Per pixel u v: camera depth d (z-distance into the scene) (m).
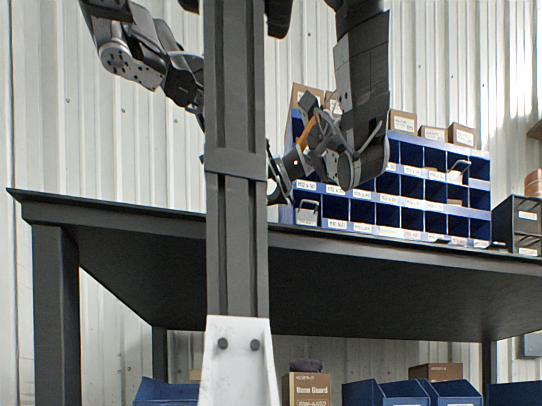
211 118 0.210
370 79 0.340
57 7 0.954
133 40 0.406
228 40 0.213
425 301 0.758
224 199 0.222
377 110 0.362
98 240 0.458
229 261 0.214
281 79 1.144
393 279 0.619
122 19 0.355
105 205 0.413
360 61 0.327
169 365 1.052
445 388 0.730
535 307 0.820
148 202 1.035
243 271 0.216
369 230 0.848
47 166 0.963
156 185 1.041
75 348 0.447
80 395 0.459
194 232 0.449
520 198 0.933
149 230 0.435
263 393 0.213
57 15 0.954
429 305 0.790
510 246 0.927
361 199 0.842
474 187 0.933
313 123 0.543
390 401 0.580
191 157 1.068
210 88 0.210
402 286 0.657
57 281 0.414
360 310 0.825
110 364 1.009
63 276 0.420
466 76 1.342
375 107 0.359
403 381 0.690
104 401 1.004
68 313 0.431
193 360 1.072
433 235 0.898
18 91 0.901
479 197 0.979
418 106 1.265
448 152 0.914
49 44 0.963
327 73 1.187
